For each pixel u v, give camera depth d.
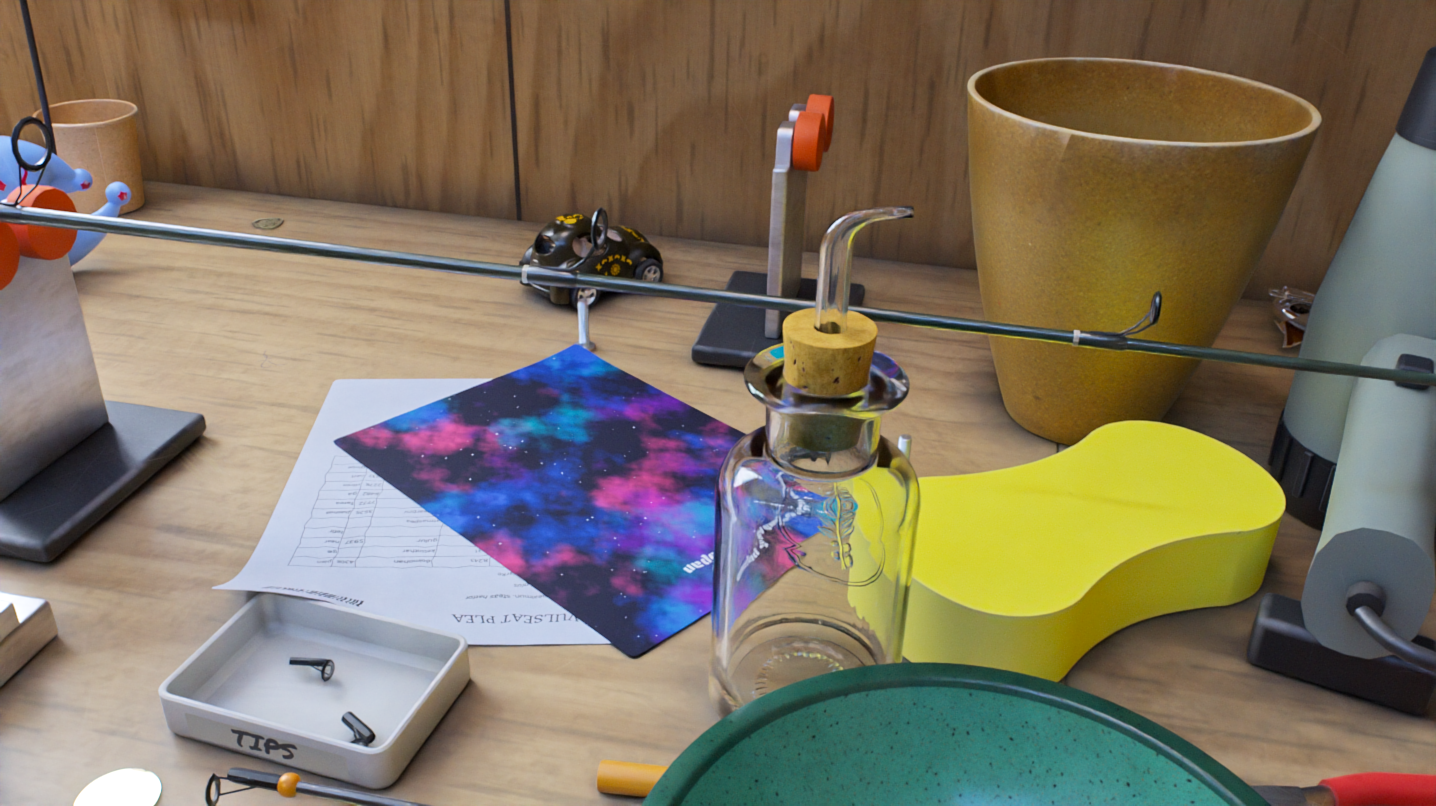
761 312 0.680
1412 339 0.470
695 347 0.642
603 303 0.714
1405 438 0.436
